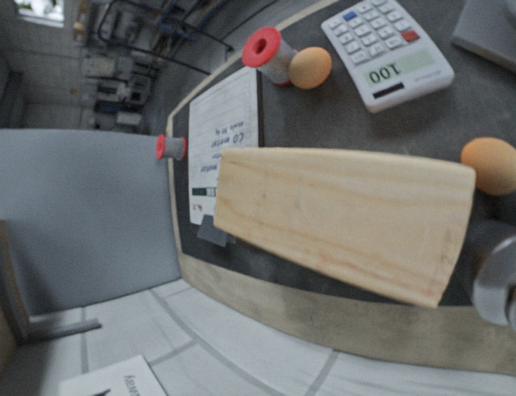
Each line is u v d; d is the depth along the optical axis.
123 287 0.379
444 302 0.105
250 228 0.158
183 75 2.320
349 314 0.181
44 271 0.233
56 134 0.277
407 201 0.080
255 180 0.154
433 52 0.088
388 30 0.111
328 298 0.202
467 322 0.083
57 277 0.255
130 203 0.426
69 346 0.157
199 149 0.367
